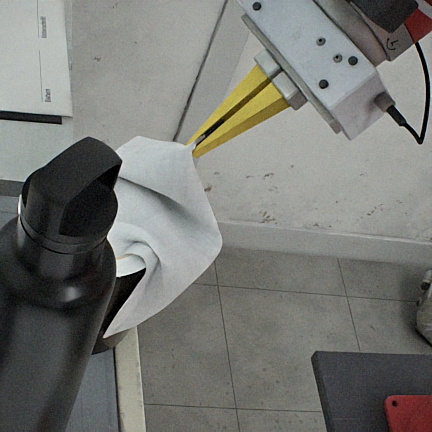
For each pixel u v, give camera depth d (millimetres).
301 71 638
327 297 2121
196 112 1819
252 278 2095
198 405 1839
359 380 740
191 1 1636
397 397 733
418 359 771
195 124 1843
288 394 1917
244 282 2081
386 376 750
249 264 2119
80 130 1835
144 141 716
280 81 662
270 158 1955
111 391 717
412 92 1858
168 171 683
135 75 1748
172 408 1818
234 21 1665
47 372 560
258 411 1870
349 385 734
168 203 730
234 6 1640
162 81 1767
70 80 975
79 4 1612
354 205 2096
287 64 665
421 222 2169
